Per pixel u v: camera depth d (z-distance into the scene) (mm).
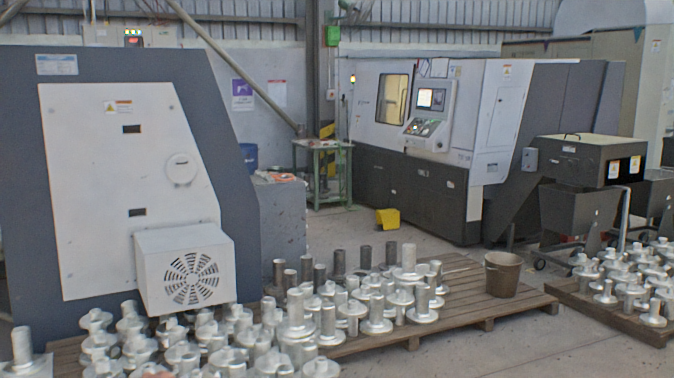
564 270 4829
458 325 3591
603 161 4157
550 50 8202
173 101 3441
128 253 3500
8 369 2999
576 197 4334
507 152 5309
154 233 3443
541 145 4628
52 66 3126
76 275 3390
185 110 3492
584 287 4019
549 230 4850
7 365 3040
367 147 6784
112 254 3459
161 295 3124
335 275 4293
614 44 7267
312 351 2803
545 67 5307
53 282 3349
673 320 3638
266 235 4220
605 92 5683
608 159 4177
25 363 3018
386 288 3647
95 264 3426
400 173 6171
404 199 6149
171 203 3558
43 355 3140
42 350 3398
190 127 3526
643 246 4990
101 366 2683
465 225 5293
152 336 3419
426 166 5709
